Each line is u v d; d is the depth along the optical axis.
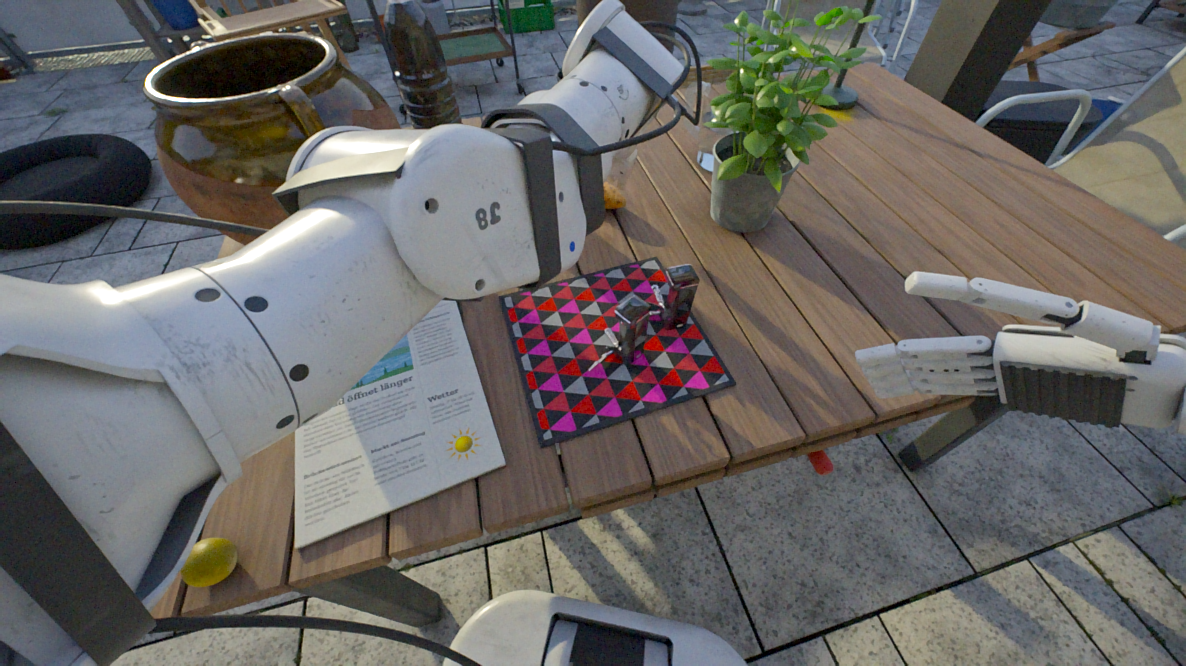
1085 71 2.923
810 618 1.045
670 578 1.100
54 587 0.136
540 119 0.307
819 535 1.158
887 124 1.030
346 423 0.558
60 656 0.148
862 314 0.667
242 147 0.509
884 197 0.850
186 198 0.548
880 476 1.253
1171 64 1.253
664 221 0.813
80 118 2.690
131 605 0.157
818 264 0.736
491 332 0.655
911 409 0.579
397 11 0.754
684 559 1.127
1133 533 1.149
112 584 0.150
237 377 0.171
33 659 0.143
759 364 0.613
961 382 0.354
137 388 0.150
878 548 1.137
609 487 0.509
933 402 0.583
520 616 0.735
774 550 1.137
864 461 1.281
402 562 1.131
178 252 1.898
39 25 3.056
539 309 0.677
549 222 0.275
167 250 1.907
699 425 0.557
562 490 0.508
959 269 0.730
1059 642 1.008
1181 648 0.997
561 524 1.210
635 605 1.065
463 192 0.218
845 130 1.012
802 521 1.181
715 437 0.546
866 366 0.370
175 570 0.174
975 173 0.898
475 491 0.511
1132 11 3.646
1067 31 2.078
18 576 0.128
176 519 0.192
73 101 2.839
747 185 0.706
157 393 0.154
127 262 1.862
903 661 1.000
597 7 0.391
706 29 3.490
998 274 0.716
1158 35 3.308
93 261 1.869
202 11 1.697
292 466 0.530
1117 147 1.358
